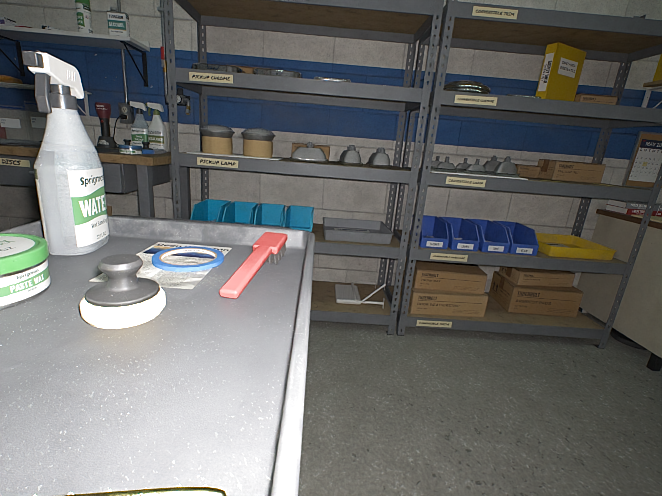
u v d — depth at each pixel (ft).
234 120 6.885
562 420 4.686
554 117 6.807
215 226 1.992
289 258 1.850
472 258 6.094
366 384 5.090
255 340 1.069
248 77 5.242
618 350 6.605
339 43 6.511
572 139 7.037
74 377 0.851
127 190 5.381
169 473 0.630
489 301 7.395
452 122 6.926
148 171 5.287
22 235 1.337
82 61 6.565
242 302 1.311
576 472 3.909
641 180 7.233
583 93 6.791
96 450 0.664
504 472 3.838
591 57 6.509
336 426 4.284
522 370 5.733
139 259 1.132
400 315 6.392
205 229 1.995
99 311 1.044
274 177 7.208
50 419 0.725
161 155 5.643
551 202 7.402
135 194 7.287
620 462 4.089
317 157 5.797
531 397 5.094
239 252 1.882
